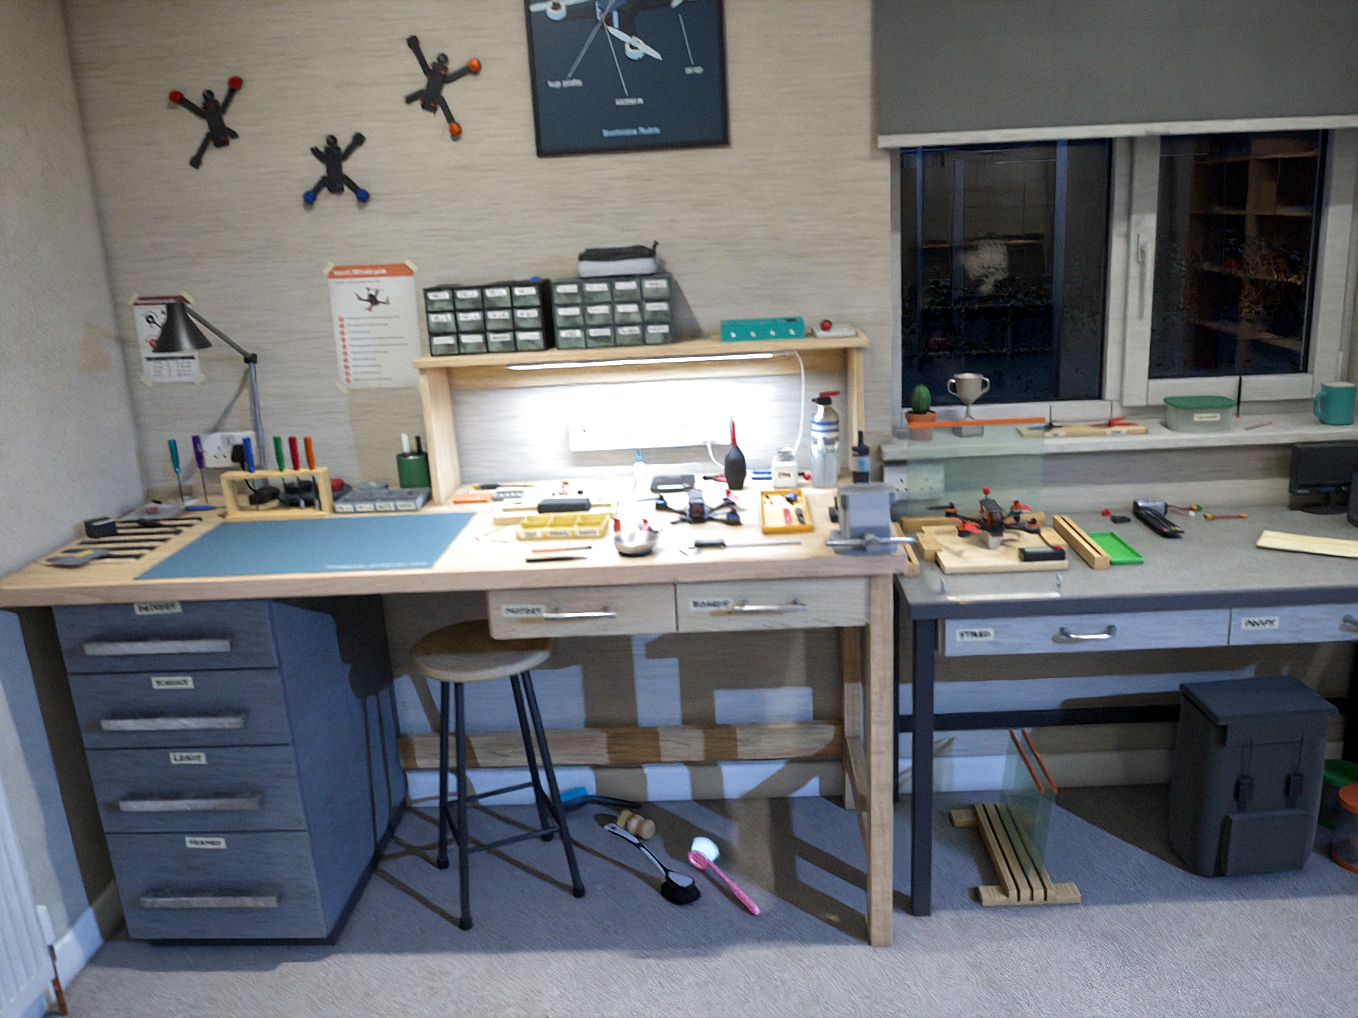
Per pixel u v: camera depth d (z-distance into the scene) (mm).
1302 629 2188
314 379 2698
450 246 2598
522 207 2568
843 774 2884
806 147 2508
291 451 2499
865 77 2462
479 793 2985
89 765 2260
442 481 2581
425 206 2574
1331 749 2861
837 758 2932
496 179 2552
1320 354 2743
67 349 2465
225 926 2358
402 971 2337
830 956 2314
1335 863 2512
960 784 2926
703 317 2624
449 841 2826
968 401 2710
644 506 2456
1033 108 2449
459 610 2853
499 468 2744
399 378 2689
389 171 2555
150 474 2781
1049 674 2845
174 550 2316
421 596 2846
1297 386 2768
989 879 2543
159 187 2582
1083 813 2789
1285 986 2135
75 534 2471
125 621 2166
